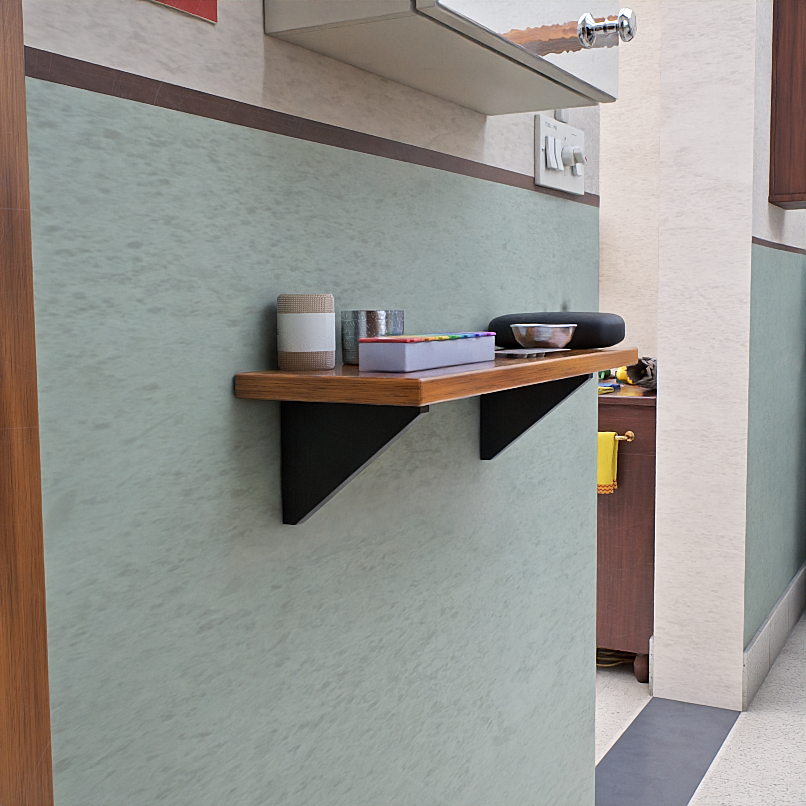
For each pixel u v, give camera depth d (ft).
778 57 9.156
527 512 4.527
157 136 2.430
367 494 3.328
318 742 3.127
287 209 2.892
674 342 9.033
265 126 2.789
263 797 2.890
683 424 9.054
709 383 8.922
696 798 7.454
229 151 2.662
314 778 3.114
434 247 3.674
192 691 2.609
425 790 3.761
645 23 13.454
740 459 8.853
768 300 9.453
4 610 1.700
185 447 2.554
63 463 2.214
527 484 4.515
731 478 8.901
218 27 2.610
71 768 2.264
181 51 2.494
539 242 4.539
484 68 3.197
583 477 5.158
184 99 2.505
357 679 3.314
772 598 10.214
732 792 7.540
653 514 9.462
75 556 2.253
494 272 4.132
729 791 7.556
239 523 2.753
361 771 3.356
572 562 5.060
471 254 3.941
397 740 3.562
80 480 2.258
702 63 8.733
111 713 2.365
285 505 2.905
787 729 8.633
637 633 9.624
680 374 9.031
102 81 2.272
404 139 3.461
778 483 10.287
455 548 3.909
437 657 3.808
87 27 2.232
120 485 2.364
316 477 2.849
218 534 2.678
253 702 2.834
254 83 2.745
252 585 2.812
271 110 2.810
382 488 3.411
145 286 2.412
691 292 8.930
